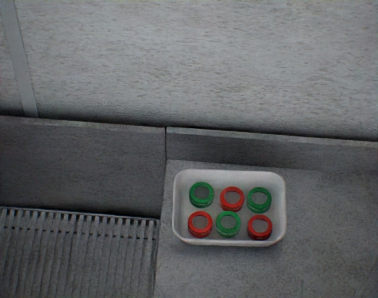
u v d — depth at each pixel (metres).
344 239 1.857
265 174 1.883
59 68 1.765
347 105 1.789
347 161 1.893
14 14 1.640
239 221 1.845
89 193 2.055
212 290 1.802
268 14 1.589
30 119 1.846
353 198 1.902
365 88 1.740
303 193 1.907
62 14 1.633
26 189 2.063
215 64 1.717
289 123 1.856
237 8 1.583
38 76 1.792
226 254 1.840
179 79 1.764
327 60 1.680
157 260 1.832
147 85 1.788
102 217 2.110
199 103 1.824
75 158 1.937
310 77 1.726
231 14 1.597
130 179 1.990
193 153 1.915
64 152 1.920
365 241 1.855
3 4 1.619
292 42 1.646
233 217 1.874
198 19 1.615
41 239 2.101
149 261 2.077
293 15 1.586
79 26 1.657
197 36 1.654
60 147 1.905
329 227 1.870
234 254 1.840
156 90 1.799
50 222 2.094
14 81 1.812
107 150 1.900
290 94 1.775
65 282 2.024
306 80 1.734
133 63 1.734
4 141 1.904
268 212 1.880
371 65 1.681
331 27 1.604
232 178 1.892
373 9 1.557
